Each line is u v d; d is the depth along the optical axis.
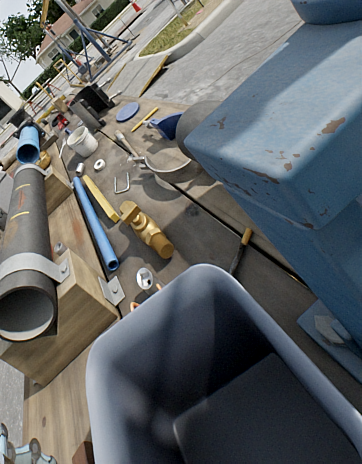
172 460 0.199
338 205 0.076
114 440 0.181
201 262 0.320
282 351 0.151
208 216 0.360
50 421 0.311
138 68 3.152
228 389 0.219
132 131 0.743
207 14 2.668
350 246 0.087
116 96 1.147
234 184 0.103
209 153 0.100
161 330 0.215
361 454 0.112
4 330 0.326
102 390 0.208
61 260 0.384
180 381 0.220
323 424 0.174
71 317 0.335
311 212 0.075
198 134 0.112
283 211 0.084
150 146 0.615
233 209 0.340
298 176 0.072
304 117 0.080
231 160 0.089
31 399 0.351
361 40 0.085
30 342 0.332
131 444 0.186
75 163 0.901
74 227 0.594
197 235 0.351
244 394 0.210
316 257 0.094
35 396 0.350
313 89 0.085
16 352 0.332
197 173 0.413
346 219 0.085
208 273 0.208
